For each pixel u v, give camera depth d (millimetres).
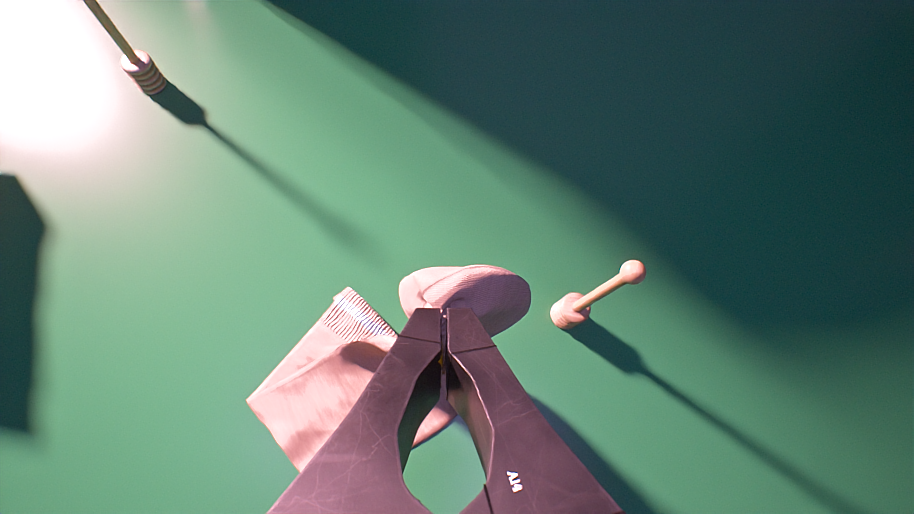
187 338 303
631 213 366
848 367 343
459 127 376
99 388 288
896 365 347
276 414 284
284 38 386
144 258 317
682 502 301
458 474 293
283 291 319
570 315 307
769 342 343
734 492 306
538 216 357
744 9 452
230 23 386
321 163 353
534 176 368
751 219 375
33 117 341
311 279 324
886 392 340
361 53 389
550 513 111
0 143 332
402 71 388
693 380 328
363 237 337
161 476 276
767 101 417
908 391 342
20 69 353
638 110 399
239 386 297
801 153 402
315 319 315
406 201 350
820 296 359
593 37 421
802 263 367
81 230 318
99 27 372
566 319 312
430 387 155
